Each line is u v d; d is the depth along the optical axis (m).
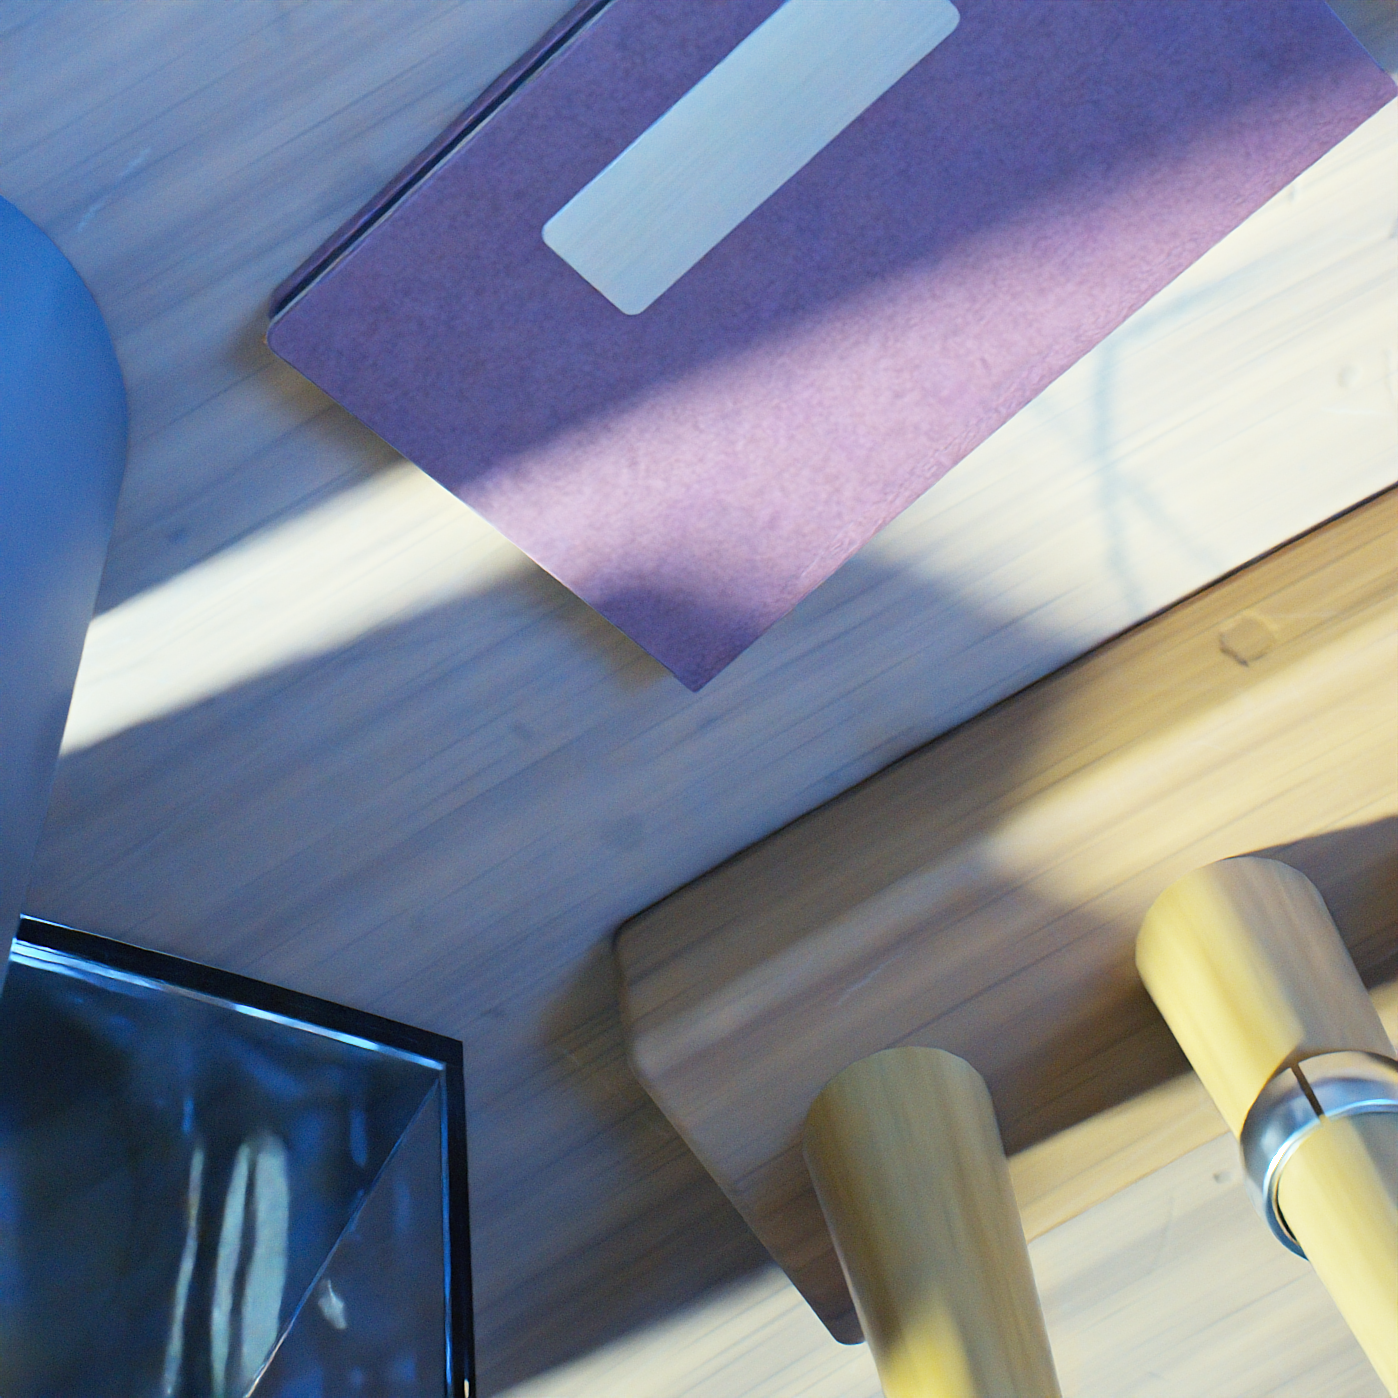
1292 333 0.202
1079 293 0.186
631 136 0.173
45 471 0.154
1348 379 0.205
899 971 0.202
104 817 0.202
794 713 0.211
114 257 0.179
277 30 0.173
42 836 0.202
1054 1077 0.211
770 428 0.187
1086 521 0.207
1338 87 0.182
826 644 0.208
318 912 0.211
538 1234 0.233
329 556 0.195
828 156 0.177
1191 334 0.200
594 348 0.181
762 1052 0.203
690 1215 0.236
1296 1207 0.180
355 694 0.201
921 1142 0.198
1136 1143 0.216
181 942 0.209
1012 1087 0.210
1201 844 0.202
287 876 0.208
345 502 0.193
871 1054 0.206
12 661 0.137
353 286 0.174
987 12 0.174
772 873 0.210
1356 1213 0.175
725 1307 0.242
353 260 0.173
